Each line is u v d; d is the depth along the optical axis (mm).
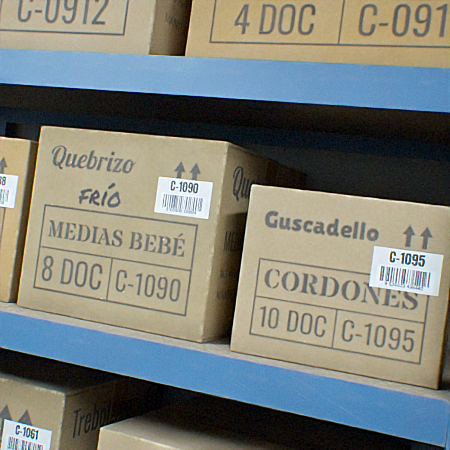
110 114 1443
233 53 956
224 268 989
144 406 1253
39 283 1046
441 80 810
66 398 1026
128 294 992
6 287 1082
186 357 898
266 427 1106
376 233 871
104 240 1011
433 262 850
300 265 896
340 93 849
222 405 1205
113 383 1143
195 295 955
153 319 975
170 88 928
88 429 1090
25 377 1085
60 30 1047
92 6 1031
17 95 1351
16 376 1083
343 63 851
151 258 982
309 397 841
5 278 1083
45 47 1054
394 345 859
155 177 988
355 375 869
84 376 1142
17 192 1085
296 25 923
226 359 879
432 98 812
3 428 1053
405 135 1212
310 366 889
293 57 922
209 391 885
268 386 859
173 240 972
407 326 856
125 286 994
